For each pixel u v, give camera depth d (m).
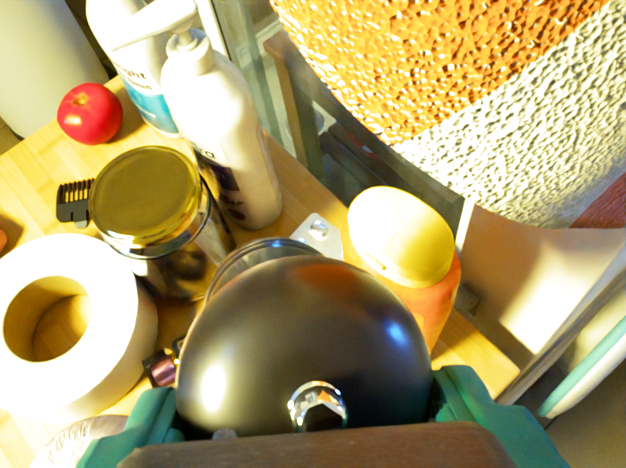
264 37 1.597
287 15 0.147
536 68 0.137
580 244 0.380
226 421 0.117
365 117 0.158
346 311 0.120
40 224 0.623
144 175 0.467
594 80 0.143
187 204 0.452
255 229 0.591
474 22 0.127
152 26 0.391
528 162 0.167
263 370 0.116
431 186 0.941
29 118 1.578
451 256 0.337
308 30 0.145
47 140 0.670
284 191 0.614
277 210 0.587
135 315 0.512
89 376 0.492
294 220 0.599
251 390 0.116
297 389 0.115
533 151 0.163
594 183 0.189
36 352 0.563
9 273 0.540
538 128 0.155
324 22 0.140
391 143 0.163
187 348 0.124
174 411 0.126
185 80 0.441
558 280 0.431
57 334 0.568
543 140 0.159
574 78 0.141
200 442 0.050
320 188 0.612
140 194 0.460
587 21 0.128
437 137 0.158
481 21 0.127
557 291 0.442
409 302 0.361
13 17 1.332
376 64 0.142
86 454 0.111
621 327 0.533
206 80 0.440
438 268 0.333
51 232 0.618
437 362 0.525
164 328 0.561
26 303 0.548
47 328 0.572
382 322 0.122
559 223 0.209
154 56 0.546
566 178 0.178
